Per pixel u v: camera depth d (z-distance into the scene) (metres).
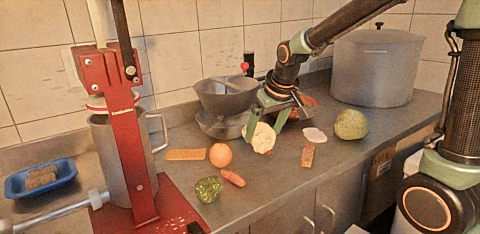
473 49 0.250
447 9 1.163
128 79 0.464
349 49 1.103
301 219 0.779
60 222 0.601
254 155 0.823
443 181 0.287
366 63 1.071
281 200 0.652
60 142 0.838
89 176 0.760
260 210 0.618
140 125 0.529
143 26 0.887
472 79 0.256
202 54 1.036
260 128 0.655
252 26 1.124
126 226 0.570
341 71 1.166
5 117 0.759
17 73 0.744
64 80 0.810
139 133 0.505
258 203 0.628
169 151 0.858
